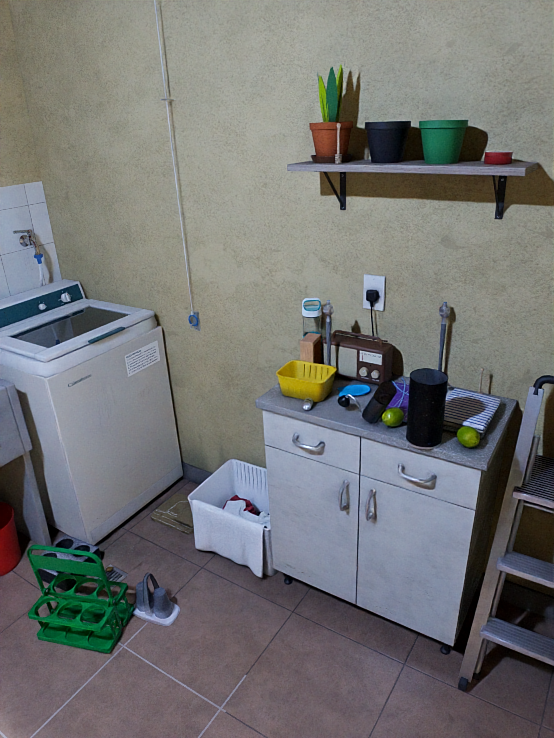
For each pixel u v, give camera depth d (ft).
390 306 5.952
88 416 7.159
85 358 6.930
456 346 5.708
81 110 7.340
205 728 5.315
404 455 5.077
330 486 5.755
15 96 7.727
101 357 7.158
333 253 6.083
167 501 8.637
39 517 7.484
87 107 7.257
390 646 6.100
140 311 7.879
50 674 5.913
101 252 8.241
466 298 5.451
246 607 6.711
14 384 6.556
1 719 5.422
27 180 8.179
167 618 6.551
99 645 6.175
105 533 7.836
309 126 5.651
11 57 7.542
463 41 4.568
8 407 6.534
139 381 7.851
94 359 7.063
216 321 7.473
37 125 7.948
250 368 7.463
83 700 5.620
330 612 6.585
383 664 5.894
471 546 5.133
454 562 5.238
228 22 5.676
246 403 7.770
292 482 6.050
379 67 5.036
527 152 4.641
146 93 6.629
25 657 6.119
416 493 5.171
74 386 6.869
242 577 7.171
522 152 4.663
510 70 4.463
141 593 6.539
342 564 6.125
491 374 5.613
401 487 5.259
